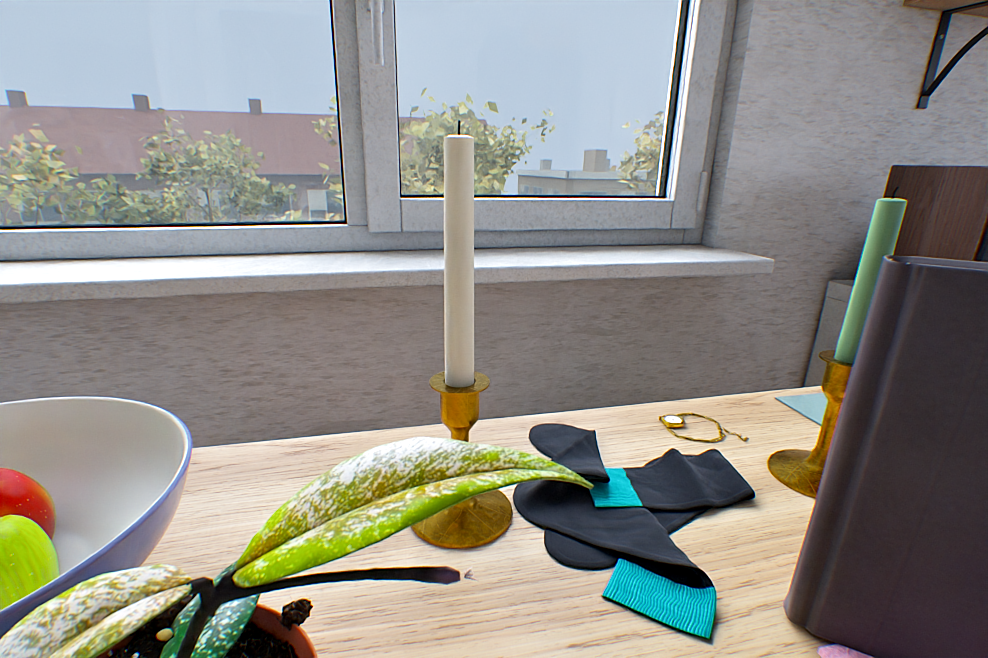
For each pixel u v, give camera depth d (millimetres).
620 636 309
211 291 779
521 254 999
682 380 1236
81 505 368
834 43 1042
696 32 993
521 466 142
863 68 1076
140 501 356
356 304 989
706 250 1094
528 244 1078
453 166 319
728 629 315
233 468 470
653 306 1148
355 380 1039
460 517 396
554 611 326
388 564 362
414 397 1083
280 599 330
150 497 354
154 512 272
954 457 248
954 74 1133
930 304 235
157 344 926
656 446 521
